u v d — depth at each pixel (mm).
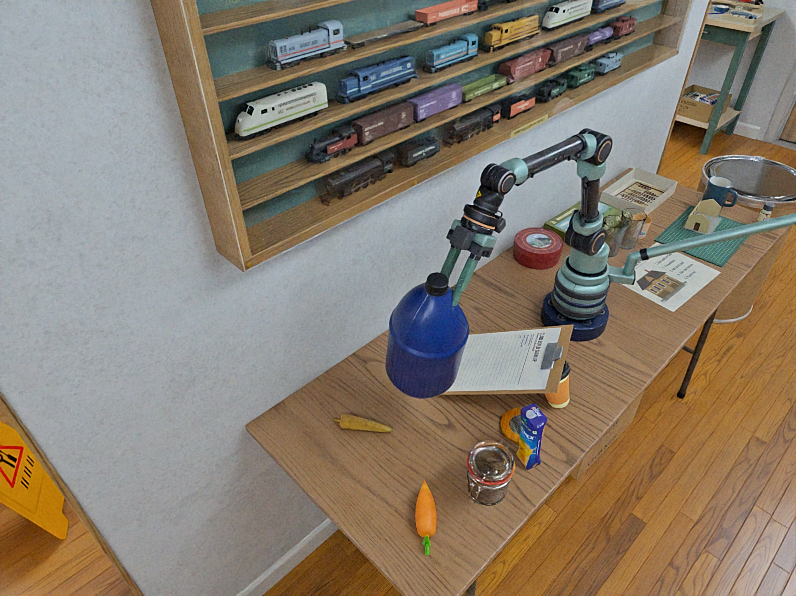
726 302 2604
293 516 1694
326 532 1867
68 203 833
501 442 1171
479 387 1322
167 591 1426
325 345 1424
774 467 2081
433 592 1027
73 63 756
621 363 1455
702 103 3940
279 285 1214
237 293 1141
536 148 1718
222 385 1230
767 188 2347
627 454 2131
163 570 1377
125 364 1030
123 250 927
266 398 1355
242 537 1553
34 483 1872
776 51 3873
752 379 2408
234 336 1189
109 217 885
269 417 1334
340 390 1396
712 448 2147
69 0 721
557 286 1486
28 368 904
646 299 1648
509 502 1161
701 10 2112
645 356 1473
